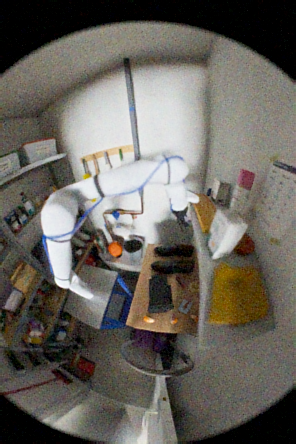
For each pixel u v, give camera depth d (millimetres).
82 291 527
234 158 300
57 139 608
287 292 74
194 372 228
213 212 364
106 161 750
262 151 134
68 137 609
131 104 372
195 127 466
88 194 241
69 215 196
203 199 447
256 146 149
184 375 278
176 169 216
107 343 862
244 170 195
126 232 1414
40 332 456
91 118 490
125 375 521
